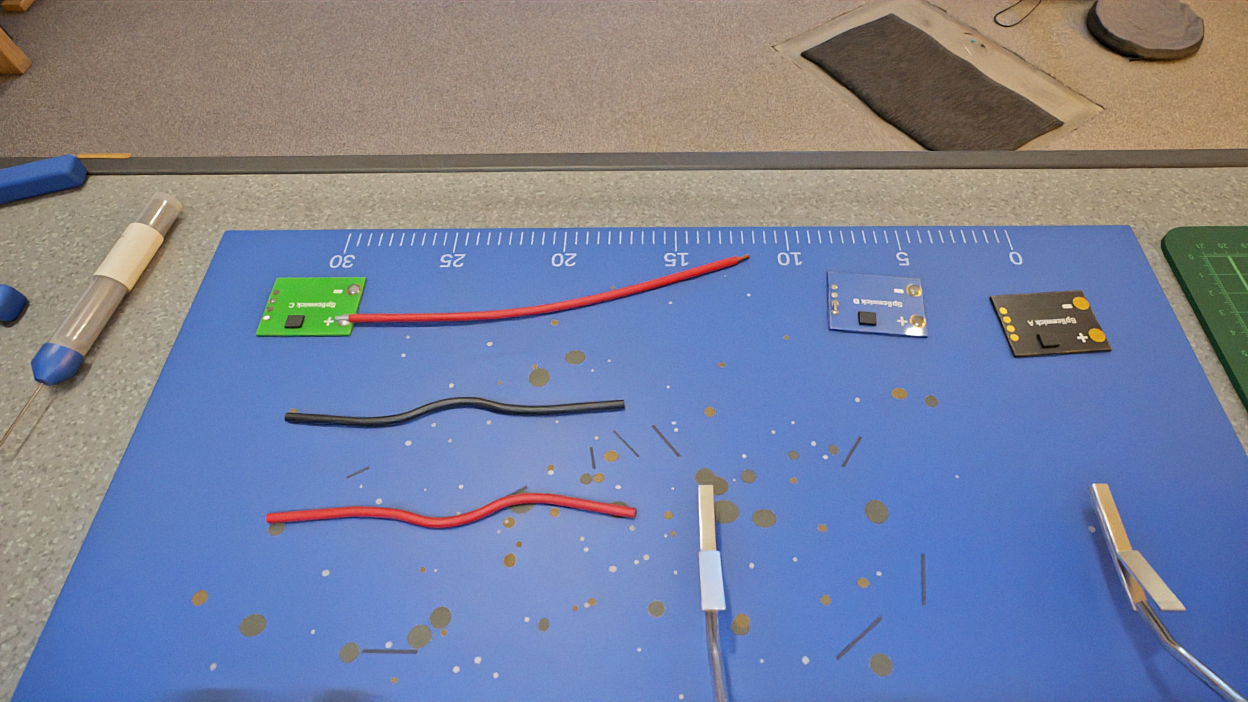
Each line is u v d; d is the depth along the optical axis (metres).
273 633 0.216
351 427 0.255
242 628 0.216
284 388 0.264
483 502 0.239
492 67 1.626
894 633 0.214
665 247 0.300
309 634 0.216
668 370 0.267
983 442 0.249
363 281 0.290
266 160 0.340
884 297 0.283
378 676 0.209
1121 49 1.606
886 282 0.287
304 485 0.243
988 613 0.217
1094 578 0.222
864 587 0.221
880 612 0.217
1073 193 0.321
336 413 0.258
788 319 0.279
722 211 0.317
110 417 0.263
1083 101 1.533
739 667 0.209
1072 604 0.218
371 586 0.224
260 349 0.274
